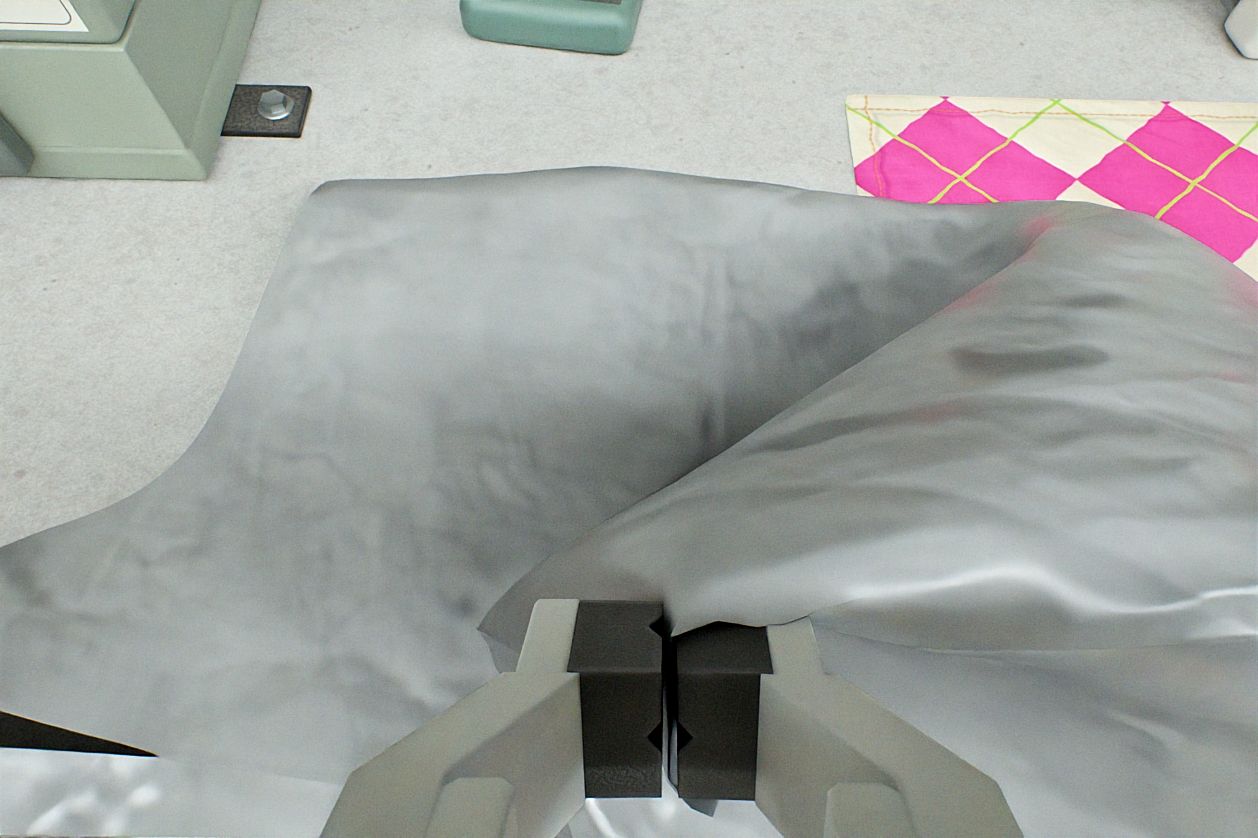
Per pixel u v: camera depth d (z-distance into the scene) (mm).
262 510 244
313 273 273
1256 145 344
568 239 273
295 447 251
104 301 302
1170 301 175
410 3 372
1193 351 155
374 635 226
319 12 368
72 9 252
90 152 307
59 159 310
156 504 248
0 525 266
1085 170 337
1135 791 149
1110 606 106
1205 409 137
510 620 136
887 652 151
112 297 303
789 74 358
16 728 240
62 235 314
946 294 280
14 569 234
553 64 357
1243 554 112
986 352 151
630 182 283
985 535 106
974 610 104
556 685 89
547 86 352
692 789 97
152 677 220
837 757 82
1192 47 369
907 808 72
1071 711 142
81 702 213
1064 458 120
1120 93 356
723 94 352
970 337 159
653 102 349
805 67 359
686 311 268
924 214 286
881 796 73
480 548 240
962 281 279
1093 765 150
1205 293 185
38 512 268
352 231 278
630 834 148
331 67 354
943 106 350
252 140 336
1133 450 123
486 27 350
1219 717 126
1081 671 116
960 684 149
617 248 272
